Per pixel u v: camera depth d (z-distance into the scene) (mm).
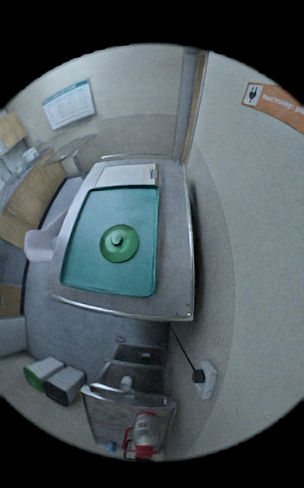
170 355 854
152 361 882
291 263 100
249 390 78
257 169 150
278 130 56
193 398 239
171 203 453
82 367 907
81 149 1376
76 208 454
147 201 426
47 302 1171
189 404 237
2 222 715
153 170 516
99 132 1141
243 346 160
